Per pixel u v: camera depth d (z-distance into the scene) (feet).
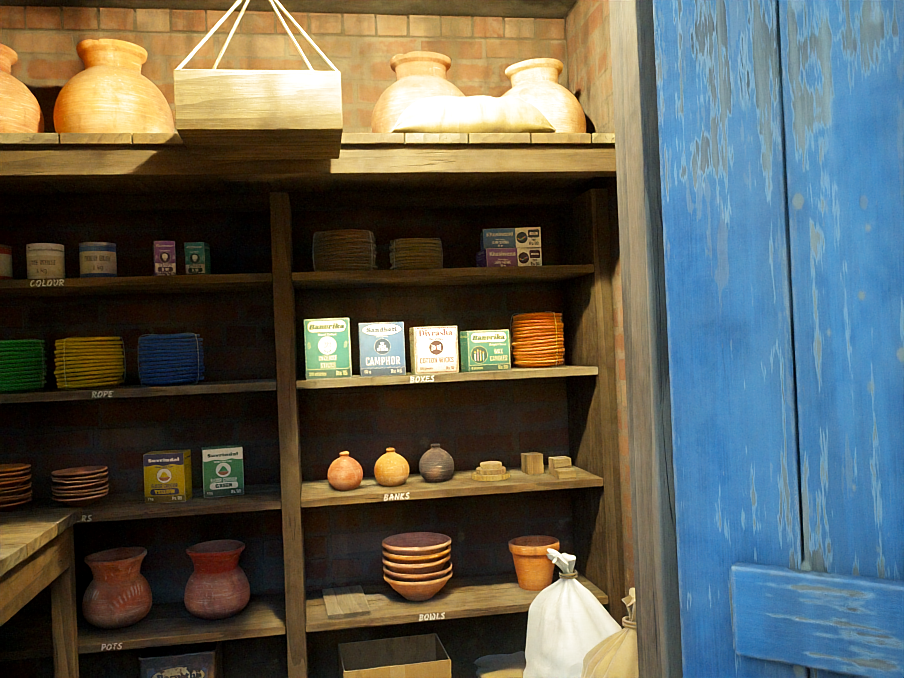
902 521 2.511
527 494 10.341
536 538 9.915
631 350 3.328
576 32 10.109
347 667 9.700
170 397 9.686
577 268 9.200
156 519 9.628
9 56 8.479
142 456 9.618
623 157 3.331
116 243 9.615
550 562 9.493
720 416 2.829
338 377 8.978
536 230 9.337
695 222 2.870
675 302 2.916
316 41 10.026
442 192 10.006
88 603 8.641
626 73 3.266
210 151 6.863
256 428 9.832
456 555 10.186
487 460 10.268
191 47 9.782
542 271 9.135
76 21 9.581
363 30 10.111
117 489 9.564
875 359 2.547
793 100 2.676
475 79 10.330
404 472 9.197
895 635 2.462
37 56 9.506
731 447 2.809
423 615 8.855
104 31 9.628
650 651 3.255
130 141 7.272
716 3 2.817
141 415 9.623
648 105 3.142
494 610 8.979
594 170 8.017
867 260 2.556
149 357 8.798
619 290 9.063
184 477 8.802
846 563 2.604
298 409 9.534
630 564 9.072
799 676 2.691
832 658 2.565
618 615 9.202
